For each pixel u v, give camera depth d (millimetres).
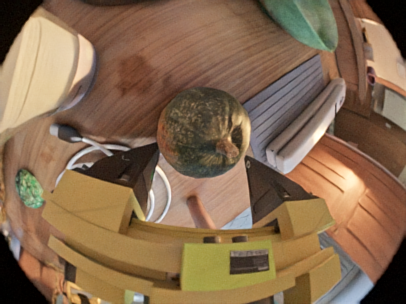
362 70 123
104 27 56
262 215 77
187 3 70
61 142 78
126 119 100
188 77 105
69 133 72
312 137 145
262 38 108
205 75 109
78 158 92
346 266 726
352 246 338
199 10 77
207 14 81
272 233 61
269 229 62
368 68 123
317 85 172
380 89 666
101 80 77
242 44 106
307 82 158
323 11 57
